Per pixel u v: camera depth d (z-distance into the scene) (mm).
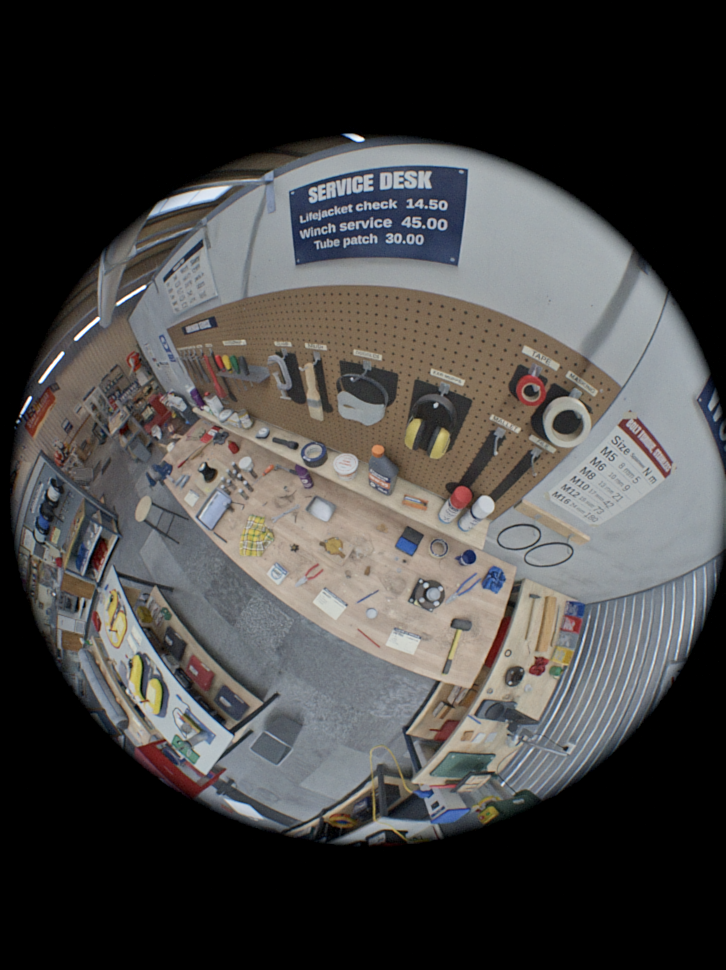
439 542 1102
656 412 141
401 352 445
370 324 413
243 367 695
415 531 1133
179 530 1989
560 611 901
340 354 527
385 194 114
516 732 342
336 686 1305
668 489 181
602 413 257
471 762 391
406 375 495
